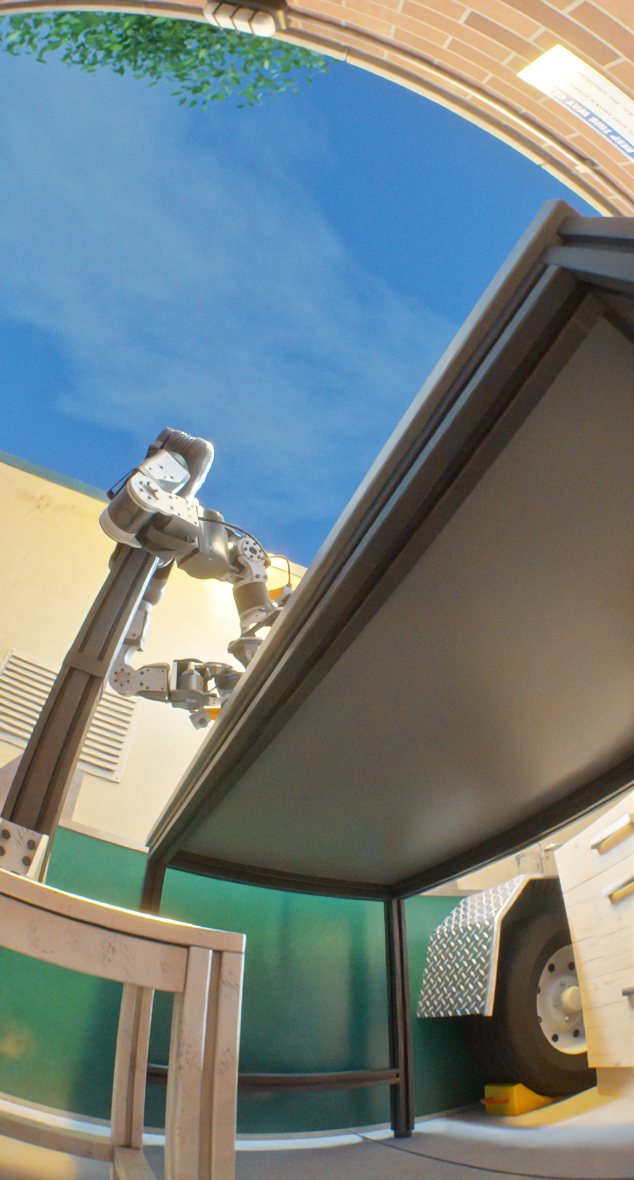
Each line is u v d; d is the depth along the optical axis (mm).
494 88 596
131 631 897
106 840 1013
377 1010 948
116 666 857
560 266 229
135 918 253
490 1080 761
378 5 406
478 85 614
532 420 341
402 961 987
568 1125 448
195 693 882
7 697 1125
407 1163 415
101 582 1606
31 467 1814
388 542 364
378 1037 882
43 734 488
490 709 585
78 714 532
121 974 220
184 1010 218
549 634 496
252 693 535
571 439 349
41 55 1945
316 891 1051
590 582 447
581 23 254
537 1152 358
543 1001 935
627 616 480
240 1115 596
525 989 888
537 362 274
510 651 512
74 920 232
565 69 398
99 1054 596
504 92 594
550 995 941
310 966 993
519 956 971
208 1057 201
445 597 459
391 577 386
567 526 404
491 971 879
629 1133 305
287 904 1109
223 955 262
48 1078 485
